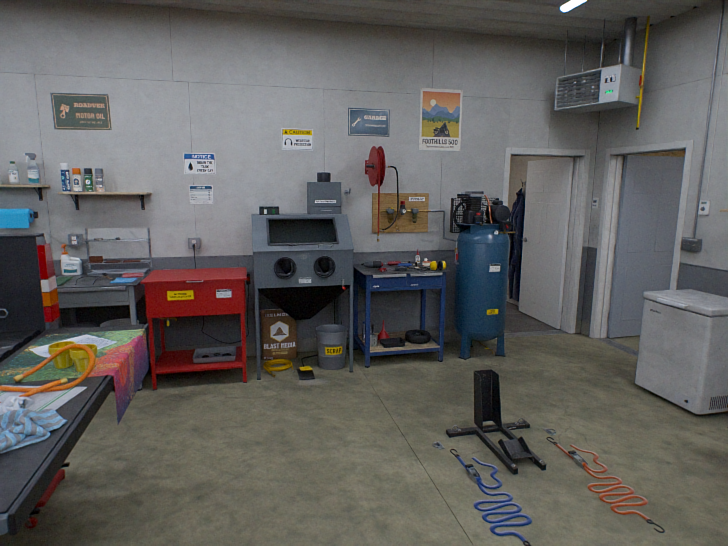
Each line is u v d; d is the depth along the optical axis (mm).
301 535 2309
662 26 4384
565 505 2538
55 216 4171
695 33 4069
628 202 5133
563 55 4988
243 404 3699
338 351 4379
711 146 3961
